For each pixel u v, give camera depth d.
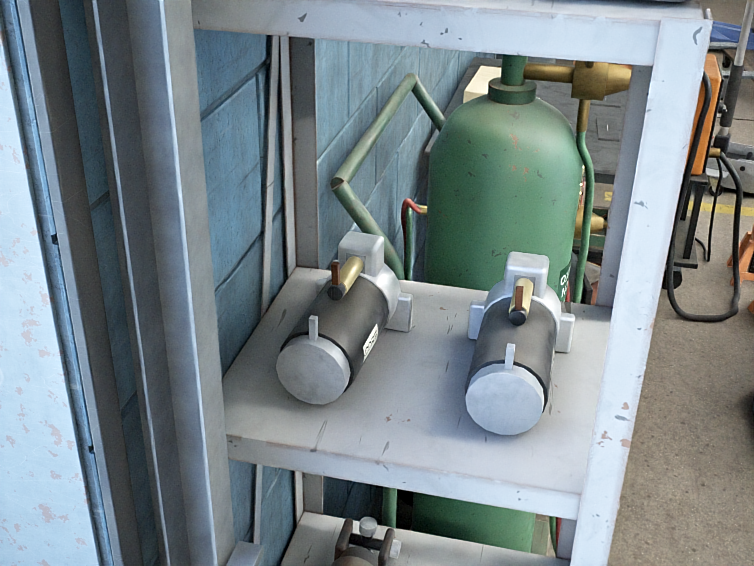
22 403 0.788
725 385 2.850
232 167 1.038
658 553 2.246
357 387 1.058
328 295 1.043
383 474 0.958
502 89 1.322
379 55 1.676
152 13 0.681
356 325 1.032
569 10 0.705
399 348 1.129
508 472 0.938
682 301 3.284
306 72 1.163
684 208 3.505
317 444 0.970
